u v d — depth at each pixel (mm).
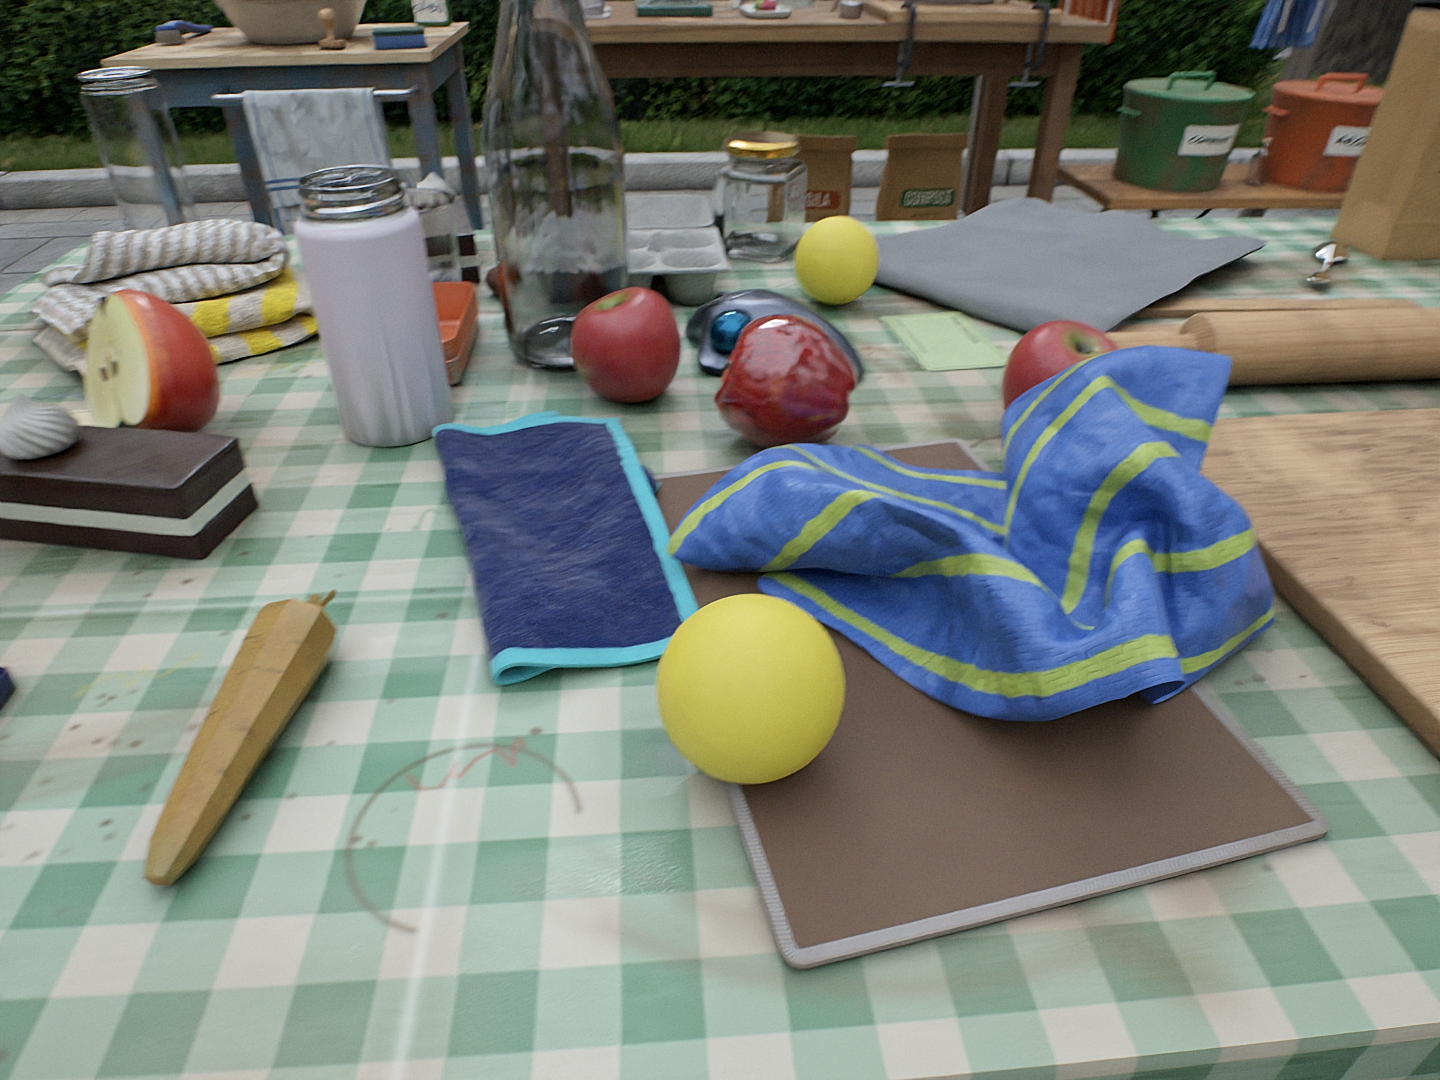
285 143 1702
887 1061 252
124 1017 260
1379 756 343
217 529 452
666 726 310
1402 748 346
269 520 472
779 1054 254
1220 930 284
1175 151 2017
